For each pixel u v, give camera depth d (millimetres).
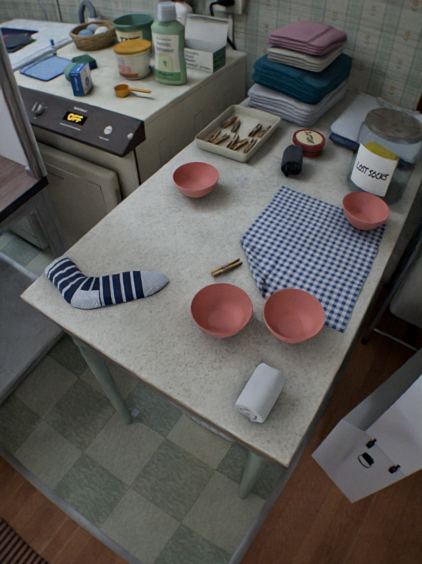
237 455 1462
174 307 813
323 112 1255
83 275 855
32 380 1647
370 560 1211
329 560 1221
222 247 910
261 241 919
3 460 1433
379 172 920
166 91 1213
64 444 1483
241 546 1260
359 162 950
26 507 1328
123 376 1663
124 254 900
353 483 1246
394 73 1257
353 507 1329
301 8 1268
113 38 1487
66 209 1518
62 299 827
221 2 1315
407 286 1422
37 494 1360
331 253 896
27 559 1207
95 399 1600
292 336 760
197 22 1278
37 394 1608
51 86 1278
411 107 1308
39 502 1343
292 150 1049
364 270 865
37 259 2063
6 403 1579
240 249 906
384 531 1268
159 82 1256
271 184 1044
